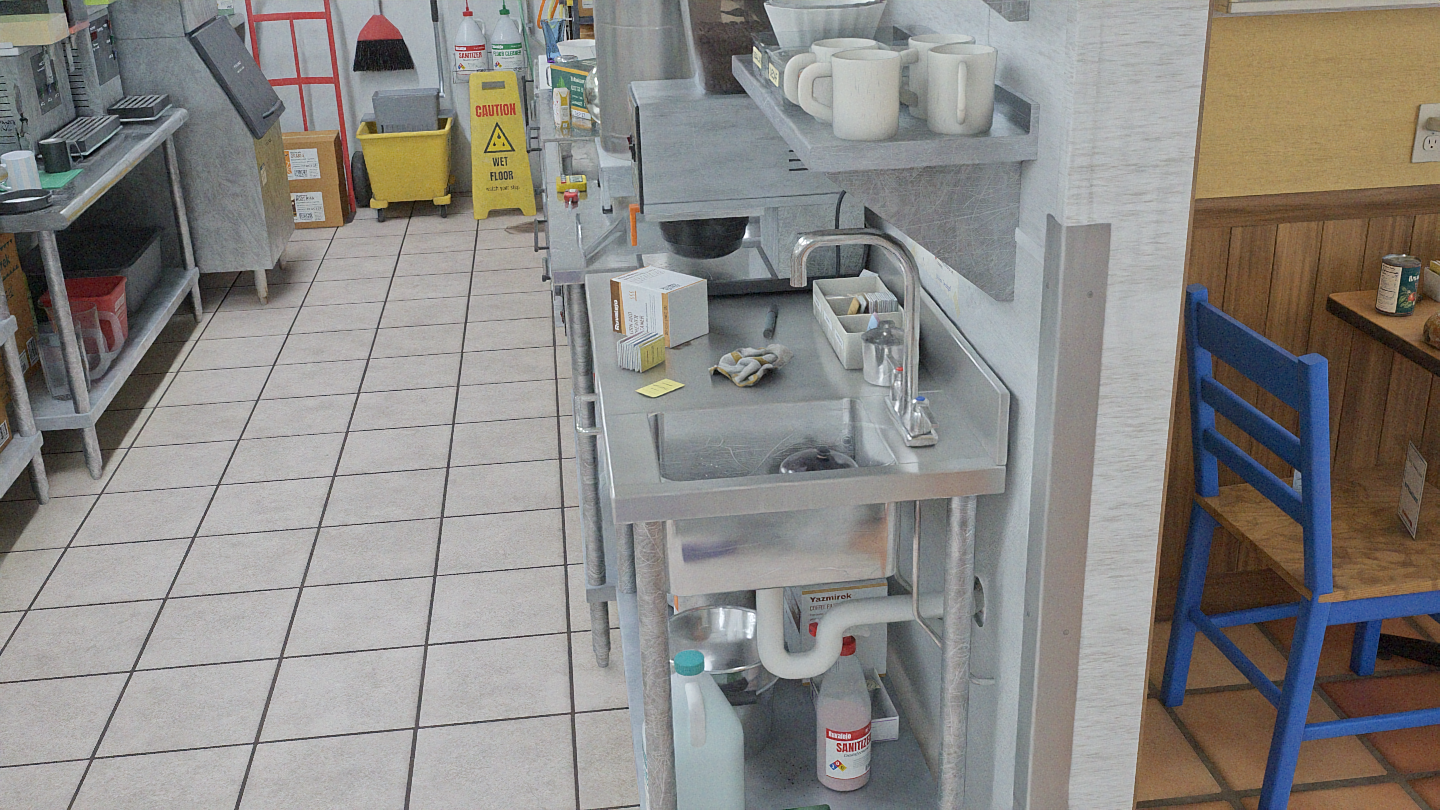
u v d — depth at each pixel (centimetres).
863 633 219.1
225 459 409.3
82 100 466.3
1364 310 273.0
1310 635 237.7
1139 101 156.5
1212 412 261.5
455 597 333.0
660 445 204.6
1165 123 157.8
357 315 525.1
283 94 666.4
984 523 201.3
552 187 327.0
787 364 218.7
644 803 223.9
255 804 264.8
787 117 180.9
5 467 359.2
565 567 345.1
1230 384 295.5
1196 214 280.3
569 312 274.1
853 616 203.9
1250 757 269.4
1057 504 173.6
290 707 293.6
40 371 422.2
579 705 291.2
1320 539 230.8
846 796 224.1
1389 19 271.1
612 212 305.0
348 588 338.4
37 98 428.0
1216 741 274.3
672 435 204.5
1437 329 251.9
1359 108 277.0
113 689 301.6
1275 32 269.3
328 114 672.2
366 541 360.2
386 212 661.8
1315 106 275.7
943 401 203.4
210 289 559.6
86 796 268.5
